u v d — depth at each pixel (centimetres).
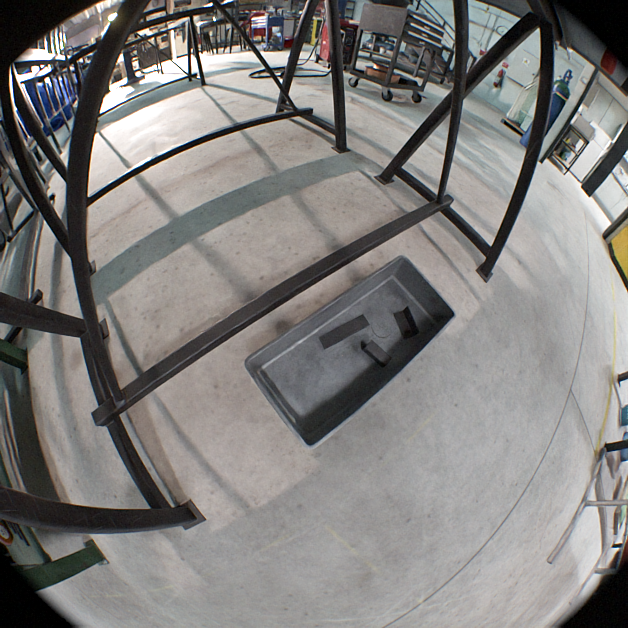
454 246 70.7
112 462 35.4
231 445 42.3
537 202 105.4
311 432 45.0
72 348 43.8
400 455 44.6
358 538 36.1
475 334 58.2
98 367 37.3
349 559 33.6
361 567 32.7
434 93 194.5
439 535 36.2
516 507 37.9
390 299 59.0
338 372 50.5
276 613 24.5
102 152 83.9
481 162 109.0
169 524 25.8
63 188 70.6
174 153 64.8
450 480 42.4
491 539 34.2
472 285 65.0
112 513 16.8
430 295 54.5
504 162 122.0
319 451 43.8
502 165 117.4
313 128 94.4
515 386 53.1
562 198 131.6
